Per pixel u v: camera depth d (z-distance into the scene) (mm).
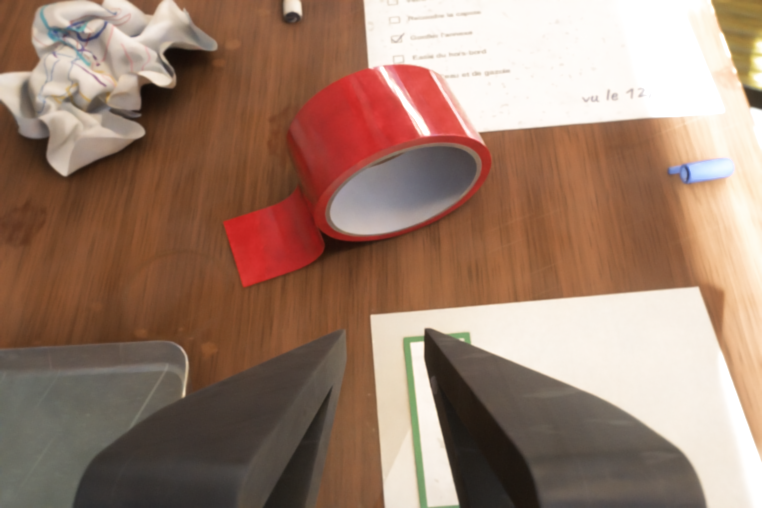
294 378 103
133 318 319
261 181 353
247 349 306
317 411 122
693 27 381
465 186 305
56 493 273
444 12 403
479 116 361
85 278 332
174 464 70
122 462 70
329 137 259
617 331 294
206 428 80
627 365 286
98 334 316
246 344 307
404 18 404
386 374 293
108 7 377
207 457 71
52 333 318
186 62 402
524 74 373
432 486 267
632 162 339
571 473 68
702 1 390
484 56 382
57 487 274
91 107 373
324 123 262
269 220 338
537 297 306
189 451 73
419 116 253
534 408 86
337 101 261
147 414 286
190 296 322
